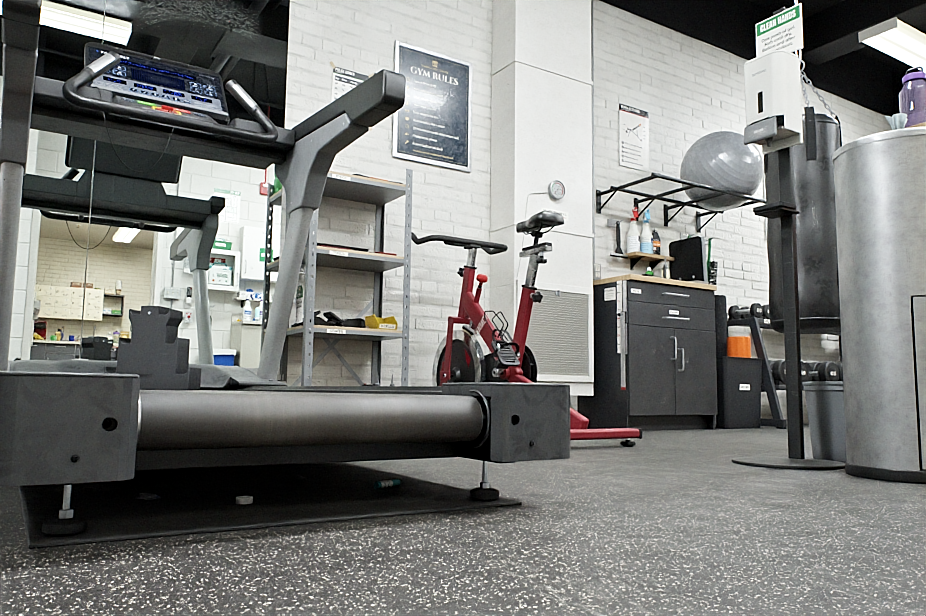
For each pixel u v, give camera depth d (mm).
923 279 1831
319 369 3585
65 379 904
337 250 3325
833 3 5795
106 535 1001
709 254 5167
